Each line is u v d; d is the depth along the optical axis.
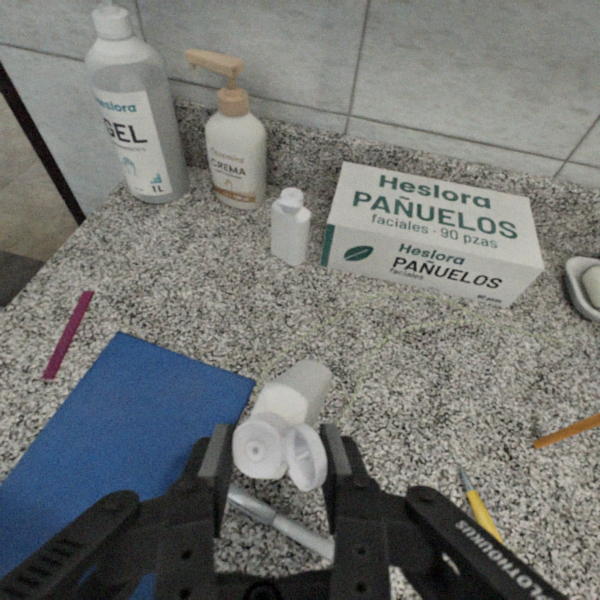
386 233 0.380
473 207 0.414
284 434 0.149
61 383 0.337
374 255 0.405
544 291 0.442
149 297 0.399
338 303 0.411
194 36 0.413
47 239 1.495
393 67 0.385
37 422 0.316
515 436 0.337
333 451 0.132
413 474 0.312
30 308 0.381
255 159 0.423
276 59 0.409
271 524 0.277
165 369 0.345
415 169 0.446
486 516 0.287
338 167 0.472
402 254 0.394
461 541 0.091
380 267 0.418
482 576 0.082
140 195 0.470
